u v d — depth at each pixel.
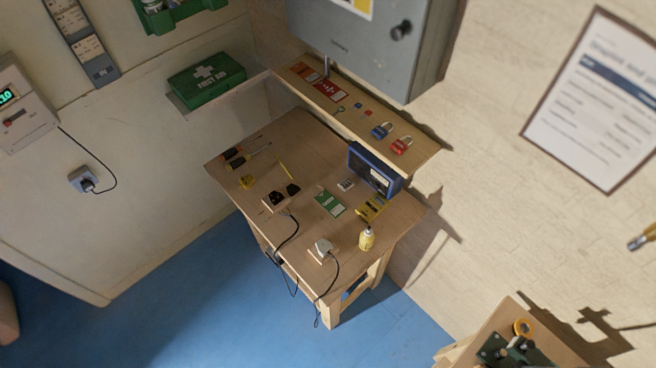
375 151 0.937
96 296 1.736
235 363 1.683
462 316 1.497
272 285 1.918
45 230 1.283
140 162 1.447
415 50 0.657
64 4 0.859
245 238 2.088
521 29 0.585
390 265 1.814
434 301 1.643
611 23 0.454
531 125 0.683
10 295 1.783
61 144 1.131
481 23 0.641
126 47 1.095
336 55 0.866
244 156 1.281
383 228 1.127
